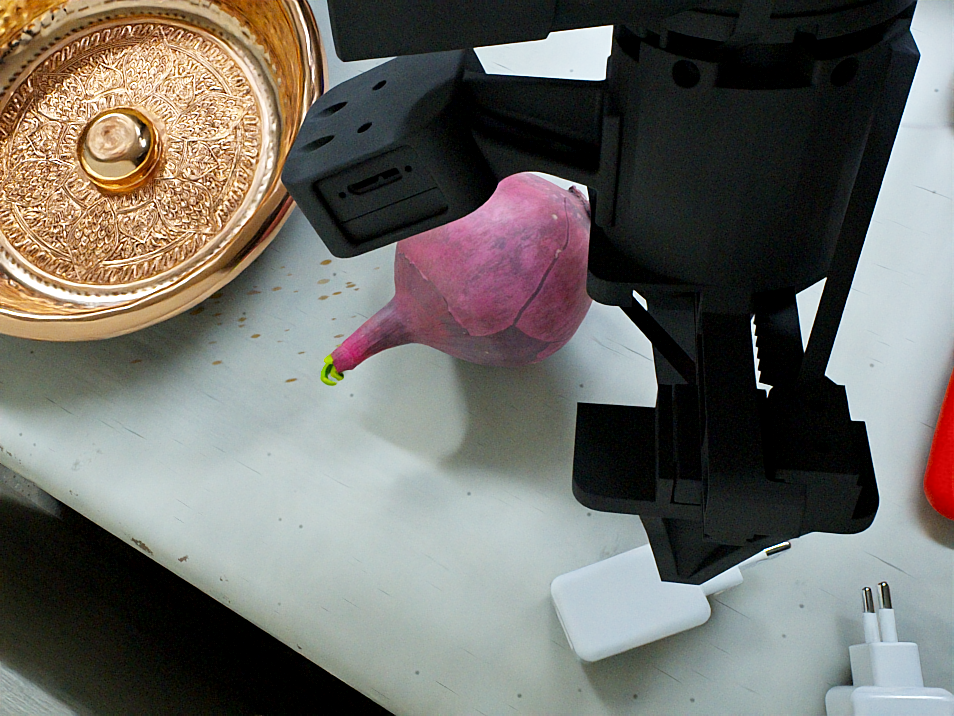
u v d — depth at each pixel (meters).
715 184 0.227
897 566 0.371
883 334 0.392
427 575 0.404
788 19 0.200
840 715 0.342
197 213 0.464
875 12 0.201
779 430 0.225
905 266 0.397
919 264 0.396
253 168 0.464
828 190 0.227
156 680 0.757
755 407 0.221
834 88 0.210
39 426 0.456
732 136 0.218
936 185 0.402
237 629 1.291
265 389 0.438
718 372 0.230
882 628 0.337
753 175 0.223
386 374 0.429
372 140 0.249
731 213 0.230
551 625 0.390
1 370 0.467
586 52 0.447
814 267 0.241
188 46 0.488
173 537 0.431
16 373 0.465
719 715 0.370
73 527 1.373
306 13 0.434
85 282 0.467
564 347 0.416
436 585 0.402
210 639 1.117
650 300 0.279
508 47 0.456
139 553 1.344
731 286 0.242
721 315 0.243
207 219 0.462
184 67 0.485
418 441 0.419
